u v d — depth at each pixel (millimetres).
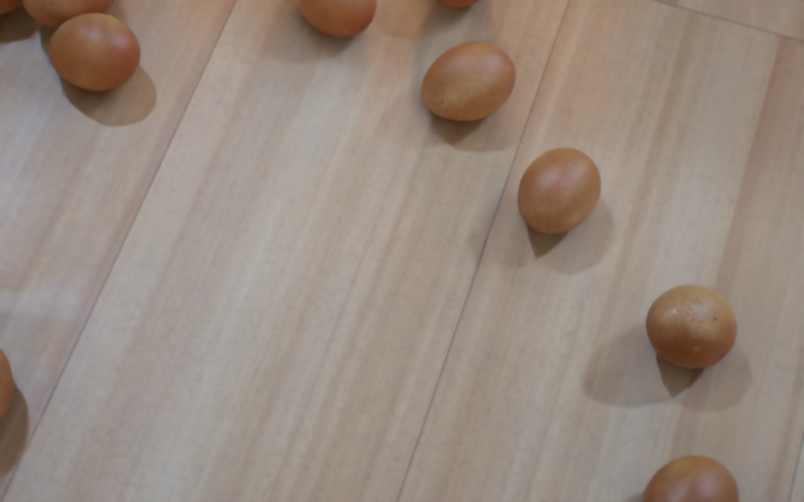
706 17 922
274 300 831
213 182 863
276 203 858
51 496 779
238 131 879
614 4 925
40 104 884
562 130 884
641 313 832
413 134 881
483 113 864
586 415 805
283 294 833
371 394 807
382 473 788
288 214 855
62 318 823
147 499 779
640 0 927
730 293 839
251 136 878
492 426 801
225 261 841
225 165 869
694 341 780
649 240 853
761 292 840
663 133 885
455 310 831
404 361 816
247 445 793
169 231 849
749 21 921
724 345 789
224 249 844
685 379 815
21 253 840
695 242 853
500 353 820
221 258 842
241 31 910
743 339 827
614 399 809
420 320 827
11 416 798
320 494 782
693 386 814
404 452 793
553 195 816
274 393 806
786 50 912
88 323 822
